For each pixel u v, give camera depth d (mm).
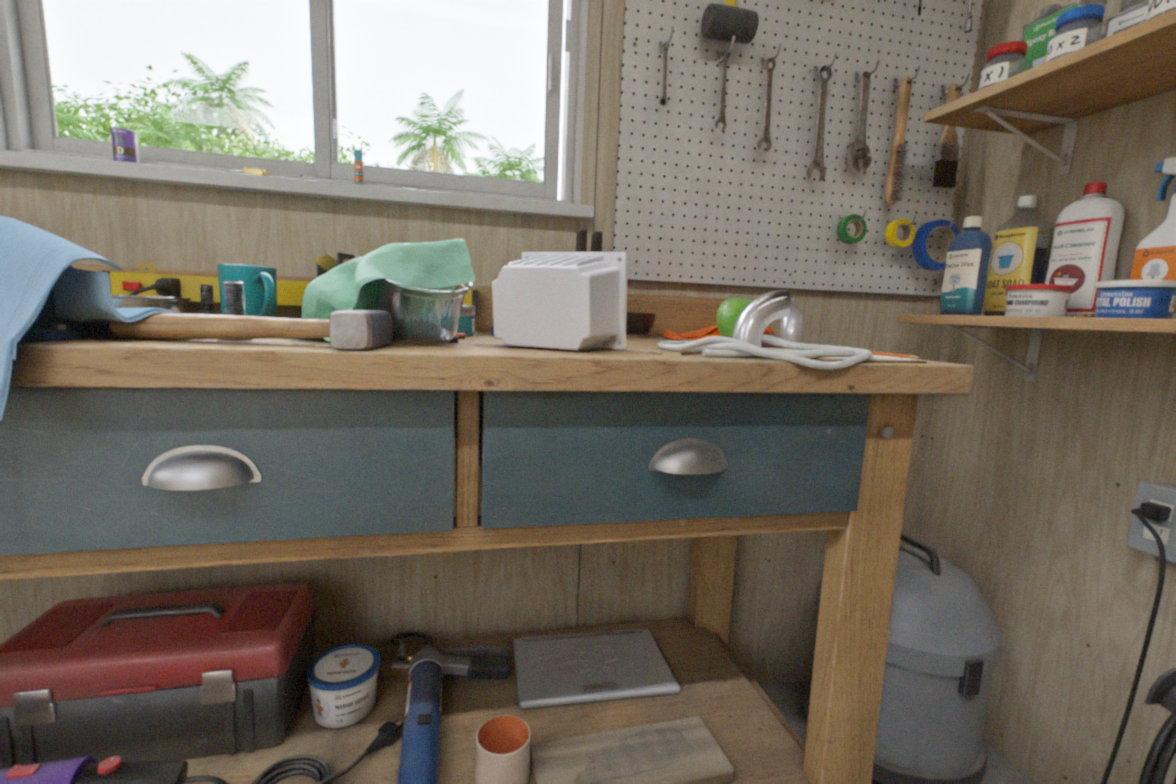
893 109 1283
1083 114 1106
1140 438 1027
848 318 1366
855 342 1380
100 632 878
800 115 1234
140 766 731
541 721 971
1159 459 1000
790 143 1238
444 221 1120
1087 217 1042
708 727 974
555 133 1178
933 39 1279
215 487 552
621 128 1149
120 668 821
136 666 826
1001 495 1278
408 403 607
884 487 789
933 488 1456
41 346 496
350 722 942
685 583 1373
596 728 960
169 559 593
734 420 701
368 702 963
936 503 1447
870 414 765
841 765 846
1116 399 1063
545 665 1099
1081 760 1122
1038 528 1199
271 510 592
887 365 701
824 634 835
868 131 1277
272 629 897
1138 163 1035
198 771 847
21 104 976
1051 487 1174
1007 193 1271
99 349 506
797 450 729
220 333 580
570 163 1187
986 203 1320
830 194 1279
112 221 996
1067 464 1144
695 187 1204
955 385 729
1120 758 1059
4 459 531
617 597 1336
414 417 611
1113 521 1067
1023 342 1232
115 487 555
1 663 801
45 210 972
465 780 846
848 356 754
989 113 1091
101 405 542
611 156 1176
